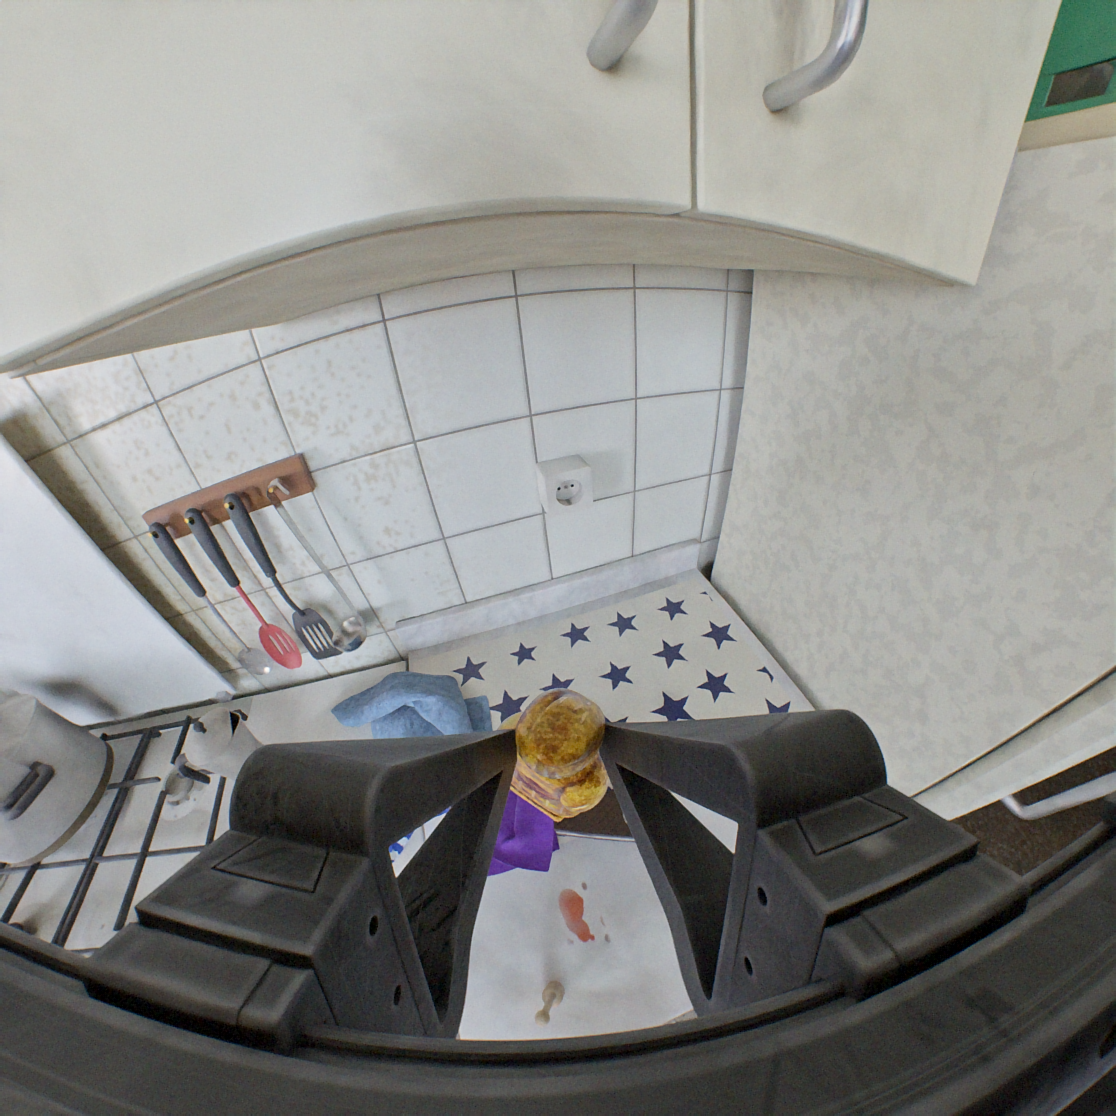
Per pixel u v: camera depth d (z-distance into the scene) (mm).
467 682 552
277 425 359
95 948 194
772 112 83
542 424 476
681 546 675
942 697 275
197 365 284
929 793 290
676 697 504
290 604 447
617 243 189
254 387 325
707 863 53
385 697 484
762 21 63
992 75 77
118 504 315
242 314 154
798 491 440
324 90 55
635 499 597
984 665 229
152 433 296
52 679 346
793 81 68
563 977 247
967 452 219
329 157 66
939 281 166
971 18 62
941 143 97
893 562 321
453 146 74
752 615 603
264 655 486
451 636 613
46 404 223
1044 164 102
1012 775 200
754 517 542
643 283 399
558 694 91
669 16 60
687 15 61
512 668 568
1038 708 182
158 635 390
